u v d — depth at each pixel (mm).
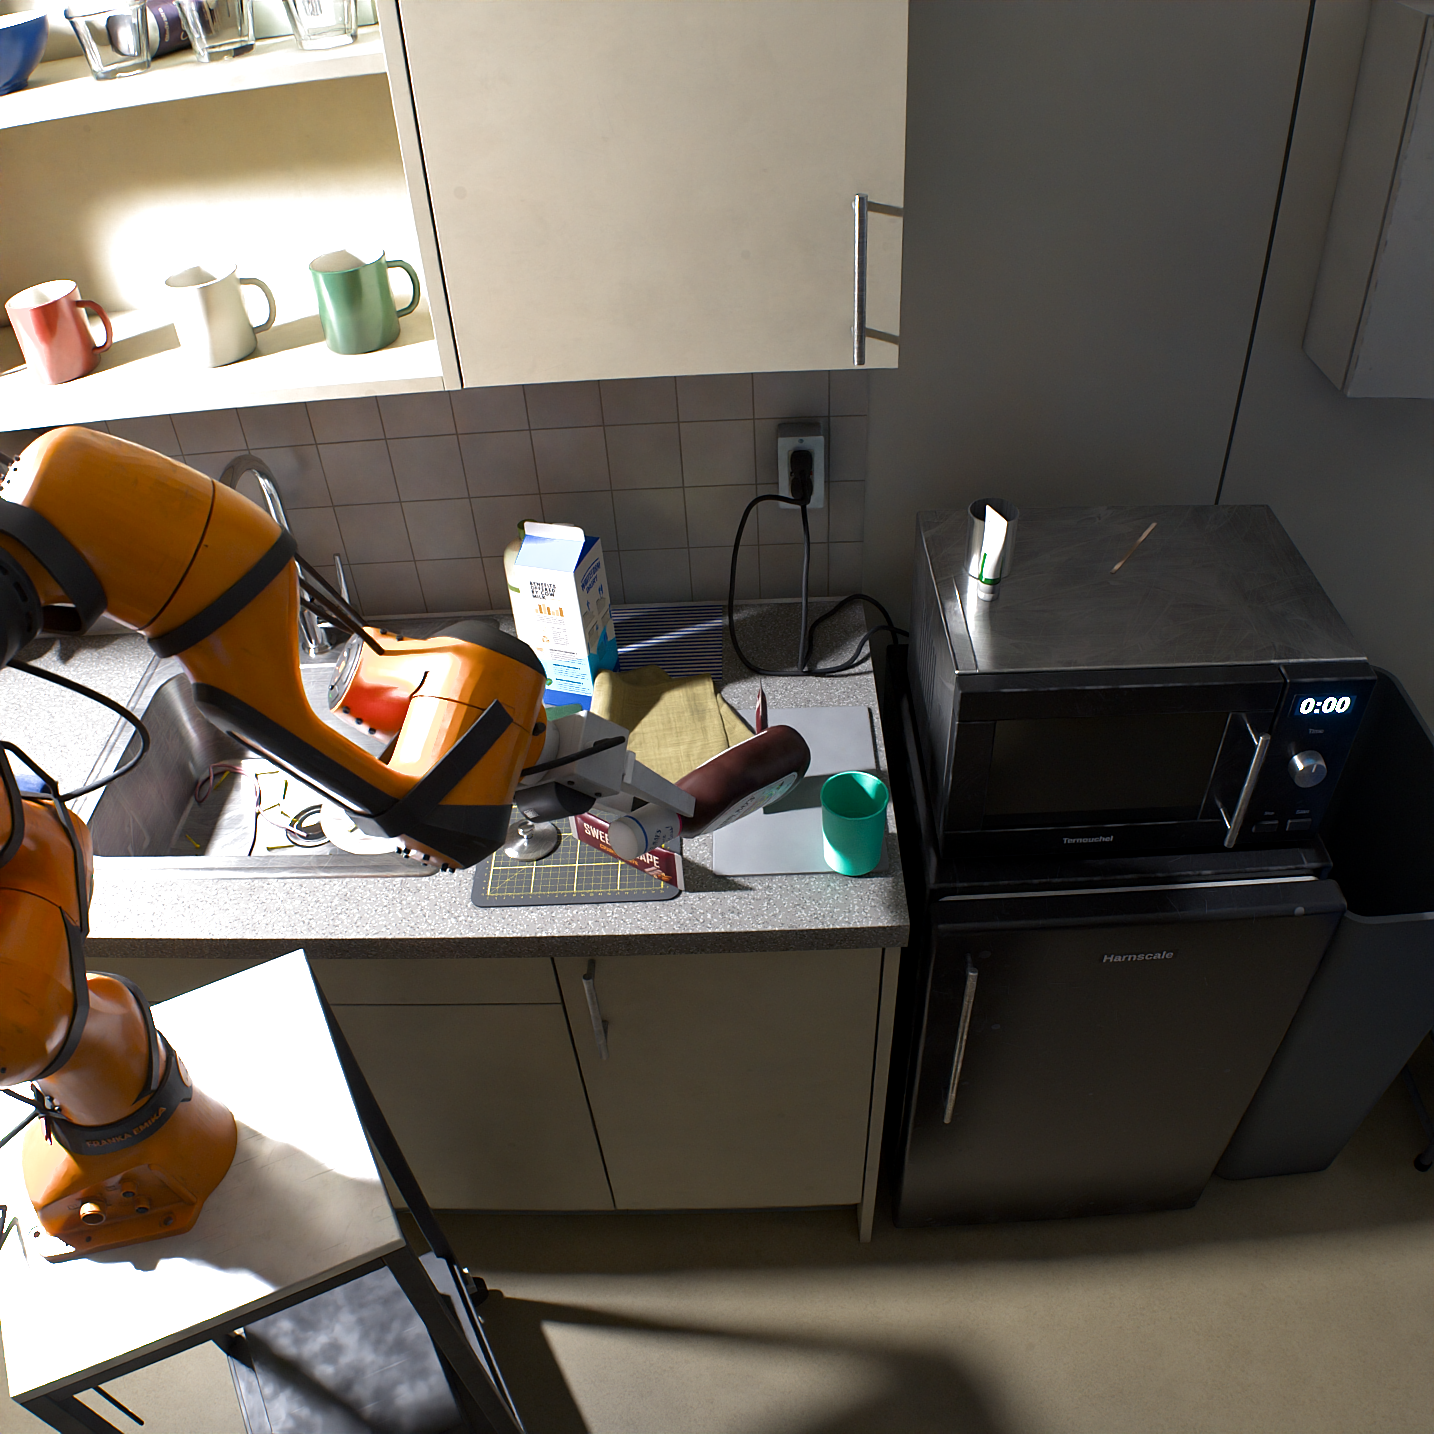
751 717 1562
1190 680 1253
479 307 1143
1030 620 1341
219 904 1355
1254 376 1529
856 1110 1631
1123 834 1401
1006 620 1343
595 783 1013
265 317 1356
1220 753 1316
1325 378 1527
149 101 1006
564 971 1415
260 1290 963
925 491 1653
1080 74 1280
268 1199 1031
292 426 1563
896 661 1740
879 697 1900
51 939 819
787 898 1333
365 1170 1054
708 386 1536
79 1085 893
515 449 1594
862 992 1445
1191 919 1366
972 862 1440
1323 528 1686
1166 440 1596
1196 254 1420
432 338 1267
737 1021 1484
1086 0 1225
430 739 851
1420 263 1264
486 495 1641
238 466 1429
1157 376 1533
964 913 1385
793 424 1568
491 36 974
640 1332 1819
